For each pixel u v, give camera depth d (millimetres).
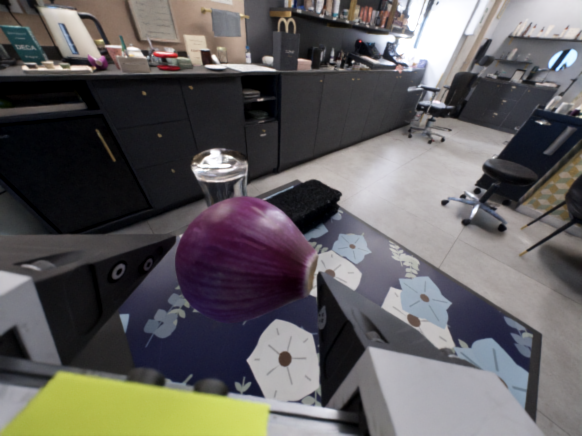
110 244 77
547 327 1139
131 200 1314
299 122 1946
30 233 1219
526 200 1924
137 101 1076
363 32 2475
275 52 1532
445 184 2300
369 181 2204
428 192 2136
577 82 3582
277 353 254
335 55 2372
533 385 252
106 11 1136
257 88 1788
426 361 57
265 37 1751
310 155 2337
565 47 3526
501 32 3950
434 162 2741
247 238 89
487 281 1341
